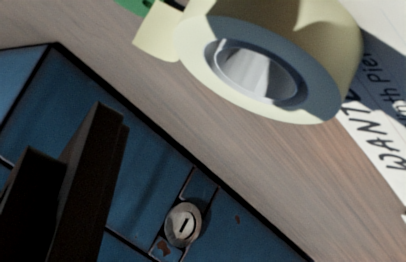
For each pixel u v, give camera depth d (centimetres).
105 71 30.8
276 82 19.8
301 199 34.6
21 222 9.3
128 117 33.2
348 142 25.0
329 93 17.7
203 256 38.8
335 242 39.1
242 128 29.2
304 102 18.9
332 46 16.5
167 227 36.2
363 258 39.3
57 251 8.4
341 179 29.0
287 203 36.5
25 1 27.1
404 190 25.9
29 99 29.5
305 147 27.7
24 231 9.3
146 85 29.9
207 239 38.7
